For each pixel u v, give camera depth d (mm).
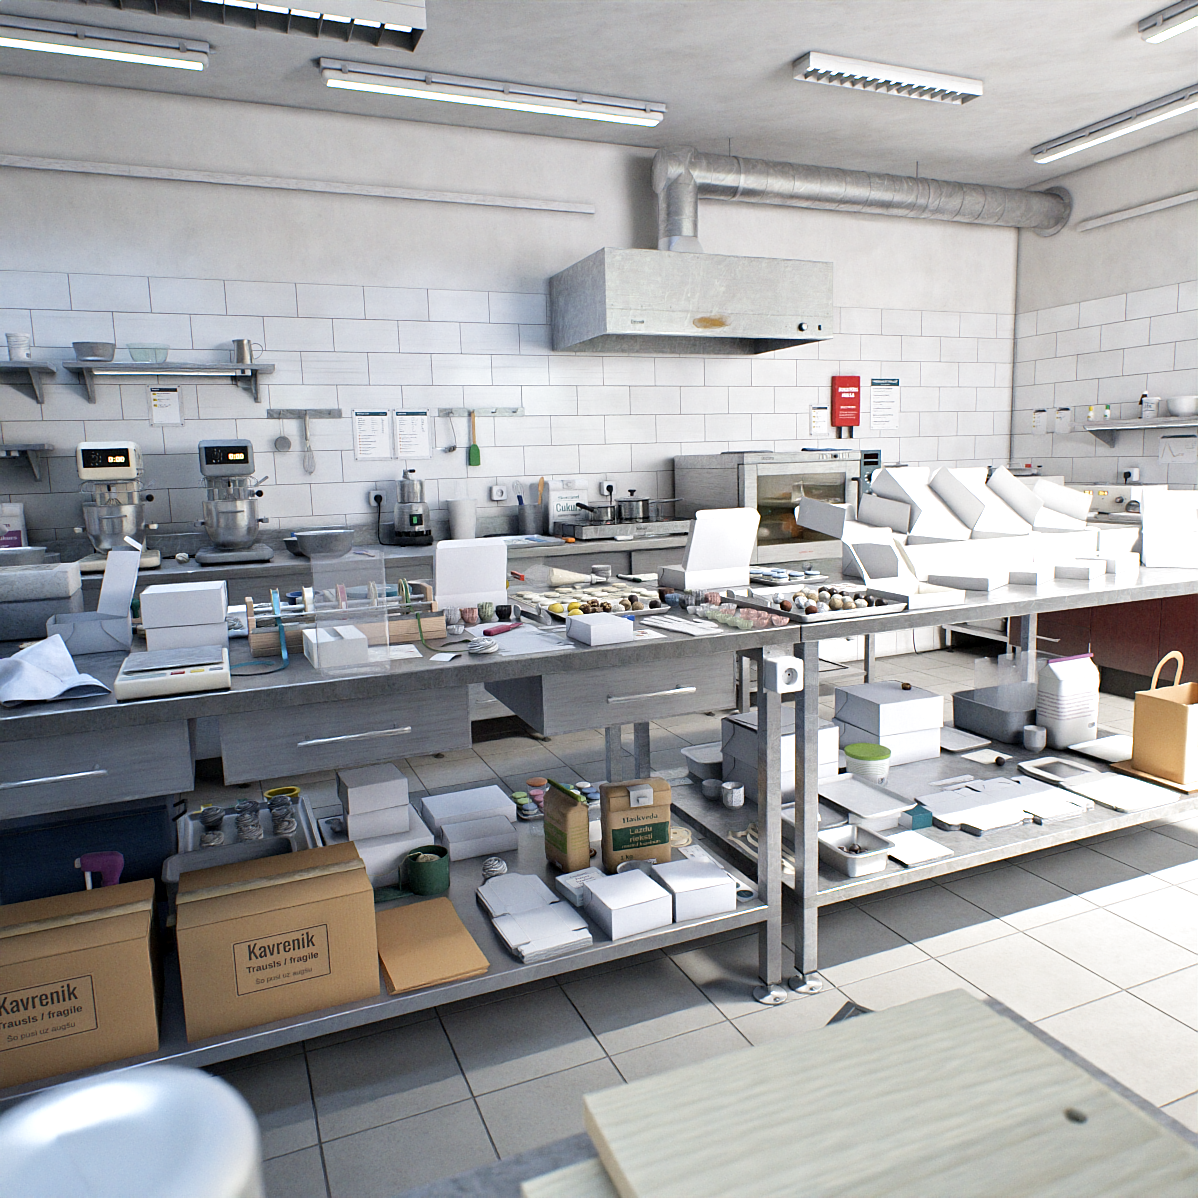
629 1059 1963
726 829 2559
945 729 3394
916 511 2890
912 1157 433
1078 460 5450
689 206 4452
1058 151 4743
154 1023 1649
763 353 5110
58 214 3747
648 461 4914
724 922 2077
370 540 4373
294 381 4173
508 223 4471
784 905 2610
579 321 4265
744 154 4850
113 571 1943
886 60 3729
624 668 1900
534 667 1789
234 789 3684
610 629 1876
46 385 3799
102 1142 242
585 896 2101
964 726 3400
